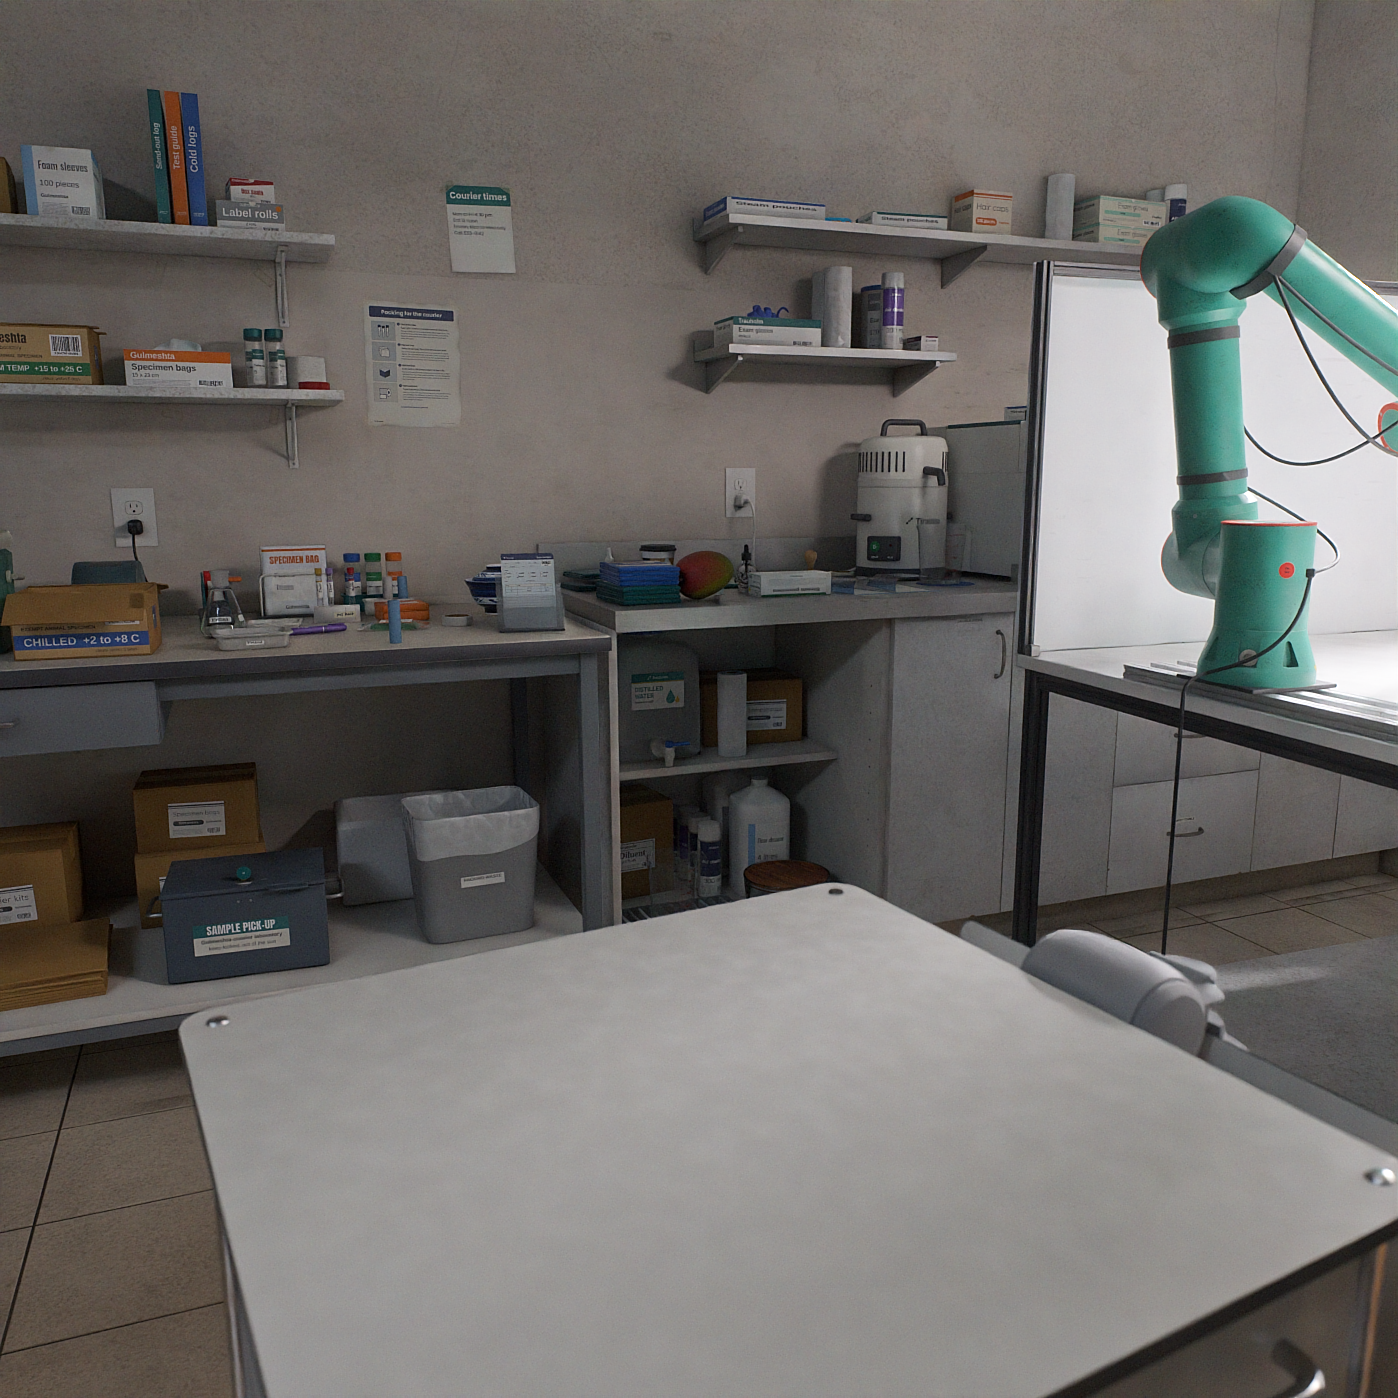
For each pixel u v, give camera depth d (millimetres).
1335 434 2155
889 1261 444
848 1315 416
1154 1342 403
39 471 2501
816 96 2972
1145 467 2030
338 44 2561
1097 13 3219
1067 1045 611
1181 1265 441
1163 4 3288
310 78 2553
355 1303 423
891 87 3041
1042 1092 565
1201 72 3374
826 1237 458
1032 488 1938
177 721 2689
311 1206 479
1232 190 3486
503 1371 390
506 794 2587
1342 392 2144
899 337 2944
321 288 2636
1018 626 2008
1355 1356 510
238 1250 452
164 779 2542
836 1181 494
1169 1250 450
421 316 2722
